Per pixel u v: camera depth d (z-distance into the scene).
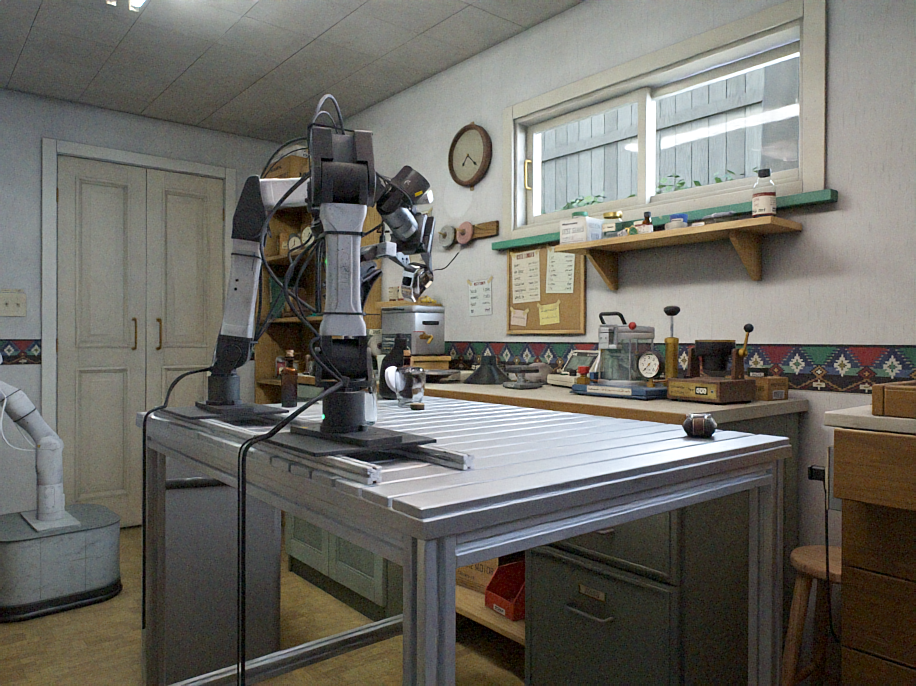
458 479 0.821
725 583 1.593
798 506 1.849
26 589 2.471
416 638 0.717
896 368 1.666
